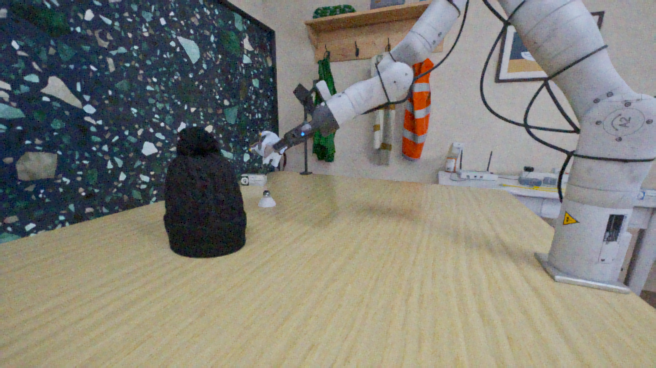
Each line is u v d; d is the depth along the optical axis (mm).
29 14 595
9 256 535
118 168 800
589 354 321
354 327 358
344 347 325
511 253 583
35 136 624
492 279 480
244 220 576
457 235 678
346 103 572
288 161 2333
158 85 889
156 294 422
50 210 663
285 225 728
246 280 464
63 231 663
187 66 985
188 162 505
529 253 584
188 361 303
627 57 1358
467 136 1731
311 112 585
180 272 486
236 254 558
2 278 458
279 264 520
